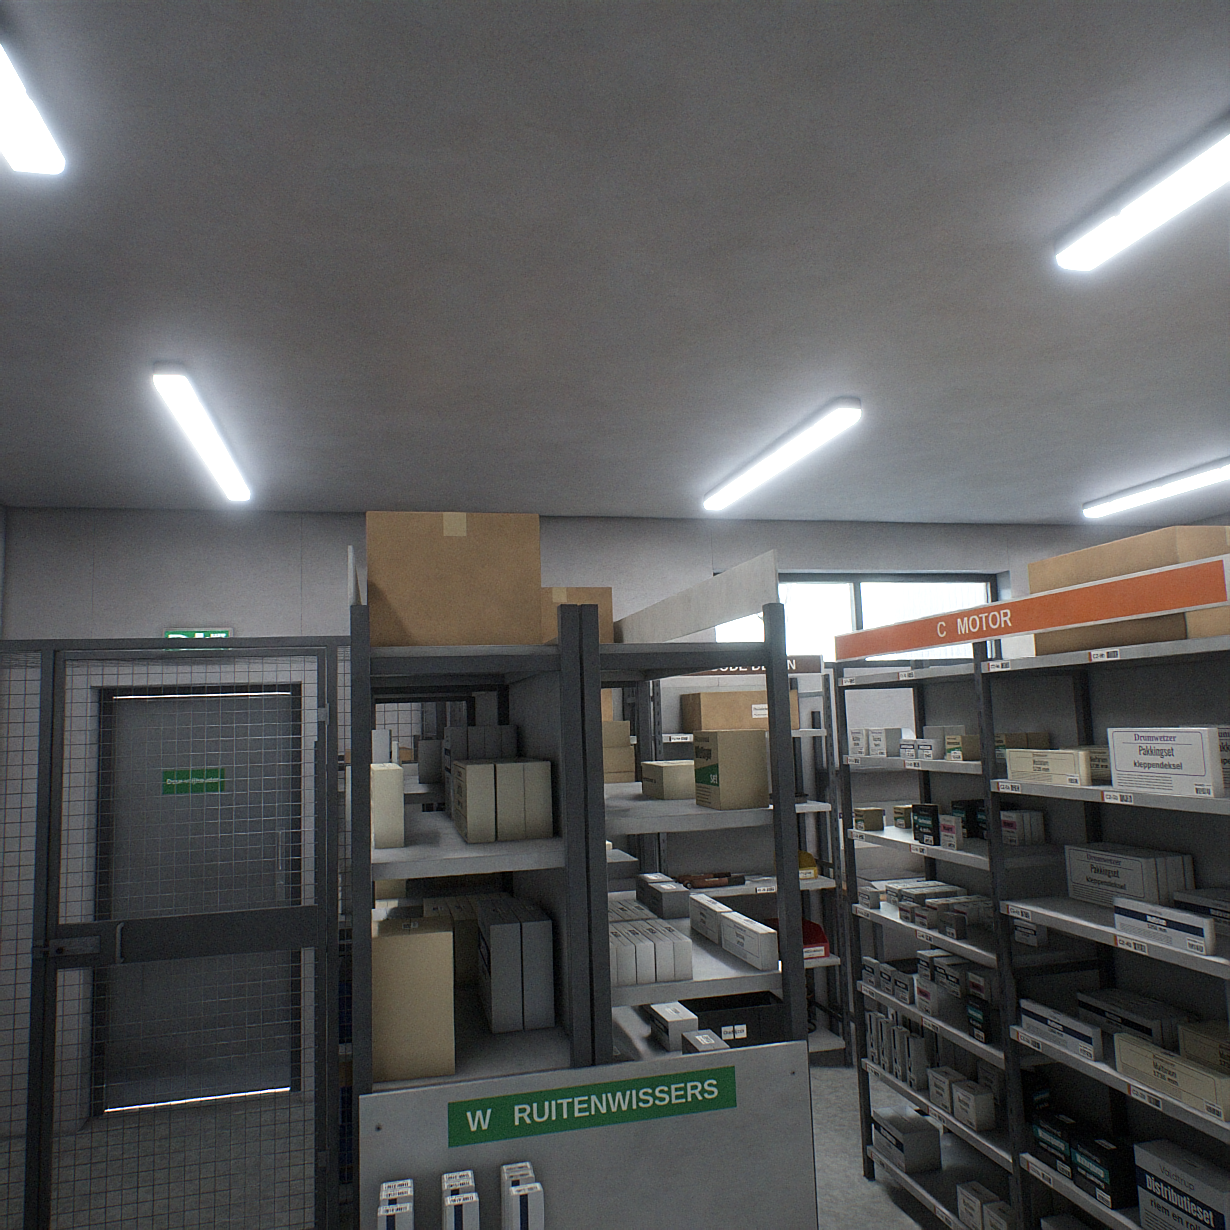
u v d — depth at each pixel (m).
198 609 4.897
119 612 4.806
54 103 1.751
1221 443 4.368
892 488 5.022
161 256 2.323
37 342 2.799
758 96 1.803
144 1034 4.791
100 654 3.463
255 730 5.082
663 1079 1.649
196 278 2.441
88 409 3.382
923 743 3.399
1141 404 3.753
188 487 4.494
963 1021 3.297
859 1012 3.829
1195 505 5.741
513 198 2.122
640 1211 1.615
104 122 1.810
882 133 1.932
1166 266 2.569
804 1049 1.716
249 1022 4.911
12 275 2.391
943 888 3.773
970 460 4.510
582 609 1.729
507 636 1.890
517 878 2.515
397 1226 1.418
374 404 3.437
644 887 2.461
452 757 2.312
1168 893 2.669
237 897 4.966
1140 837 2.907
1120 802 2.460
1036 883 3.371
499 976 1.870
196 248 2.291
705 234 2.311
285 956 4.988
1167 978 2.812
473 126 1.862
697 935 2.100
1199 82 1.808
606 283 2.551
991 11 1.604
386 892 2.682
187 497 4.682
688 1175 1.641
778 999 5.036
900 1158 3.564
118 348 2.862
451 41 1.629
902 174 2.082
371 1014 1.565
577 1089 1.613
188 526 4.932
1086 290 2.700
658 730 4.936
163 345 2.852
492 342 2.917
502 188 2.081
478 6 1.552
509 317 2.742
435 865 1.652
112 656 3.472
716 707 5.075
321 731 3.615
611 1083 1.627
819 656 5.196
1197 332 3.038
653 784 2.172
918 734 4.048
